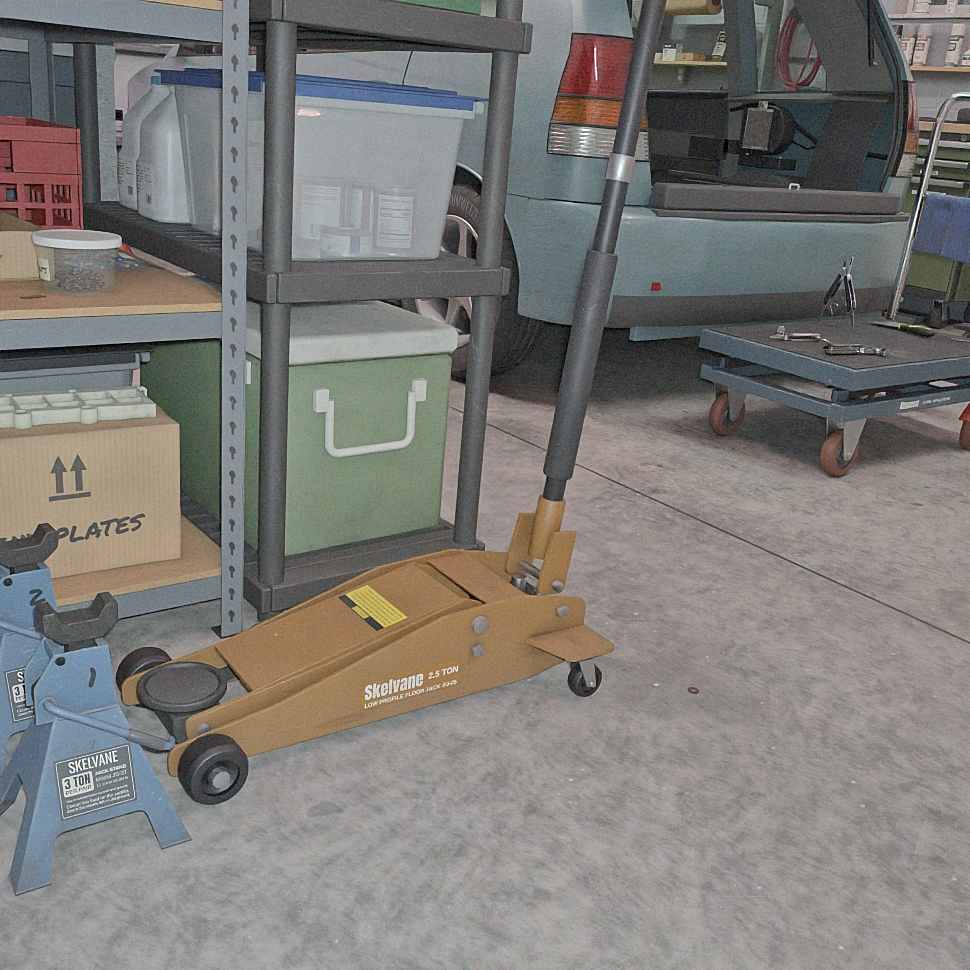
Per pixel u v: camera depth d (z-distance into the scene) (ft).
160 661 4.769
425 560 5.403
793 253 10.556
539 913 3.806
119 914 3.630
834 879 4.118
